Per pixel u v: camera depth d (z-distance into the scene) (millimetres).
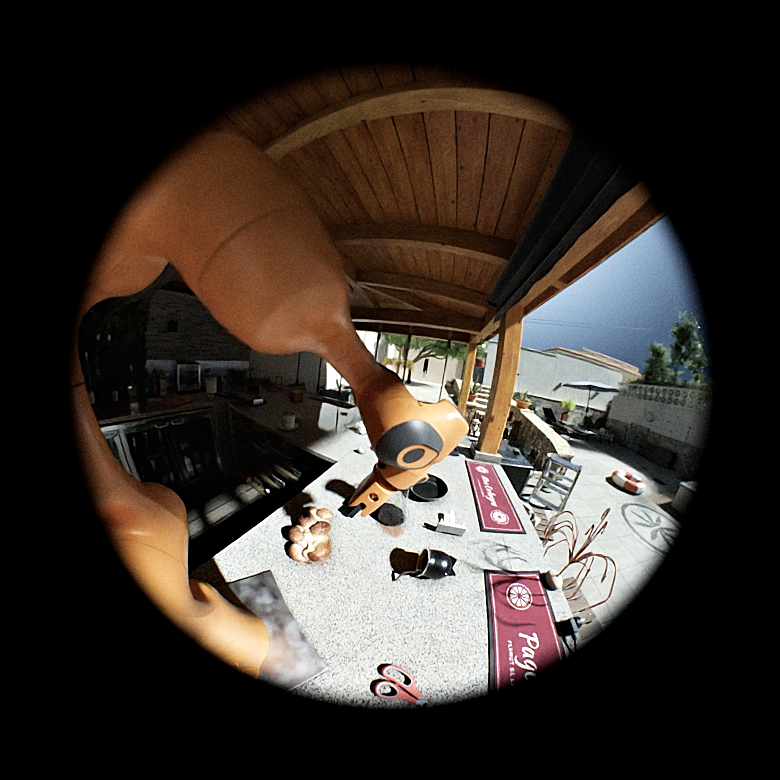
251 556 257
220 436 1254
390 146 350
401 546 427
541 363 7353
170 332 980
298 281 78
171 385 1081
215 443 1189
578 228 203
